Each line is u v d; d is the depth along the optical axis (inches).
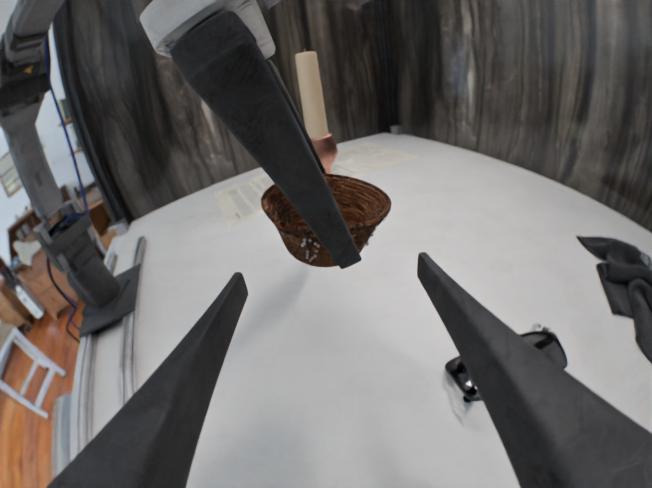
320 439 7.00
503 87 21.15
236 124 2.77
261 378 9.20
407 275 13.11
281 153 3.36
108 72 15.35
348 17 26.72
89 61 13.14
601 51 9.09
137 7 13.02
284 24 23.49
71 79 12.13
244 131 2.89
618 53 7.59
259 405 8.20
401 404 7.73
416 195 20.39
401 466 5.83
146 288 14.54
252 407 8.13
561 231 13.97
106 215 68.67
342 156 31.34
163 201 26.64
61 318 54.66
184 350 2.38
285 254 15.91
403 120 37.80
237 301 3.83
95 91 15.45
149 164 23.57
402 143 34.28
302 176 3.79
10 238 37.19
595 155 15.09
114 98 17.34
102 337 10.90
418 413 7.31
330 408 7.97
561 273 10.97
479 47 20.61
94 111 16.48
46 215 7.42
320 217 4.54
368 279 13.27
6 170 33.25
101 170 19.08
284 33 24.22
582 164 16.90
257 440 7.00
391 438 6.73
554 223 14.87
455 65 24.82
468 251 13.93
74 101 13.59
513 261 12.58
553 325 8.63
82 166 56.43
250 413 7.91
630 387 4.41
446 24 22.00
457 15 19.98
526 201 17.90
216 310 3.13
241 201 23.77
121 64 15.84
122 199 23.16
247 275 14.65
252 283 14.03
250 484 5.57
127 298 12.34
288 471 6.04
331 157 12.19
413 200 19.73
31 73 3.67
